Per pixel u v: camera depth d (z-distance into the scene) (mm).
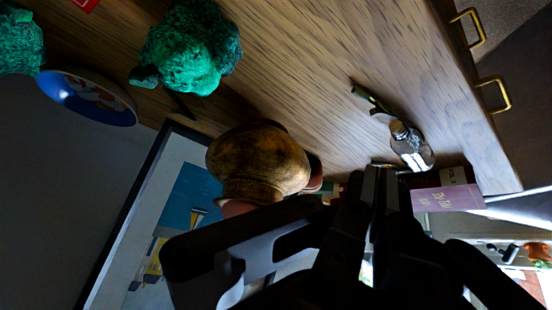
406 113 270
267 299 58
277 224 79
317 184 392
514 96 584
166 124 347
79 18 215
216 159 273
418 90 236
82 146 352
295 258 93
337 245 67
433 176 379
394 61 209
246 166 262
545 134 505
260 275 85
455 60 201
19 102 319
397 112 271
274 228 77
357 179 116
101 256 294
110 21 214
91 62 268
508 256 1455
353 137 332
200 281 67
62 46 251
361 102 264
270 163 259
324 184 497
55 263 303
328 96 263
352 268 61
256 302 57
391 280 67
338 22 184
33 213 301
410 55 202
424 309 53
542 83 531
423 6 165
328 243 67
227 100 296
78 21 219
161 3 191
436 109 257
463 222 1652
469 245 77
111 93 265
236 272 70
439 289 57
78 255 319
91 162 355
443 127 284
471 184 344
